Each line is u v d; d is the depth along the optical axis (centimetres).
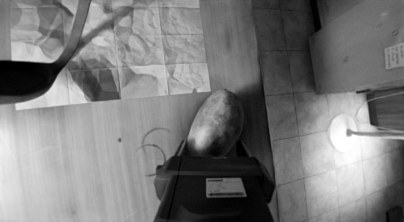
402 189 142.5
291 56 116.2
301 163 114.7
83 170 18.8
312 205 115.8
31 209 17.3
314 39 107.5
